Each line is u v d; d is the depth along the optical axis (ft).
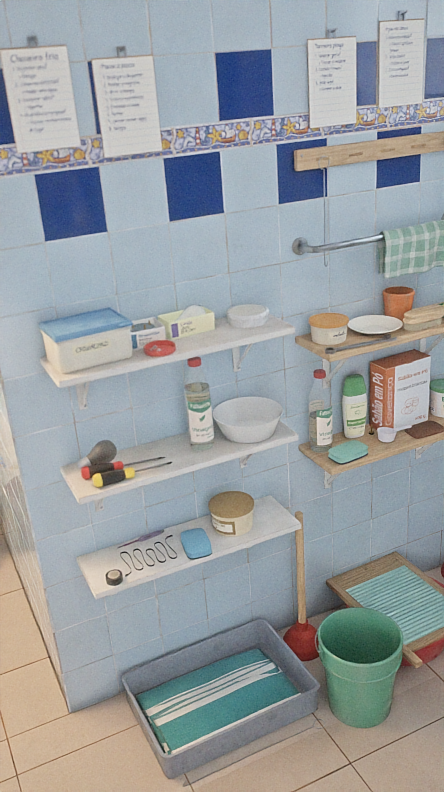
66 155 5.452
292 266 6.605
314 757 6.593
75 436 6.255
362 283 6.999
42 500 6.326
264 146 6.100
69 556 6.631
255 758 6.625
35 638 8.228
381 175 6.682
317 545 7.913
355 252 6.844
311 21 5.910
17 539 8.168
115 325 5.549
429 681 7.293
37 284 5.682
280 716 6.837
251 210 6.248
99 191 5.645
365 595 7.817
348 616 7.105
